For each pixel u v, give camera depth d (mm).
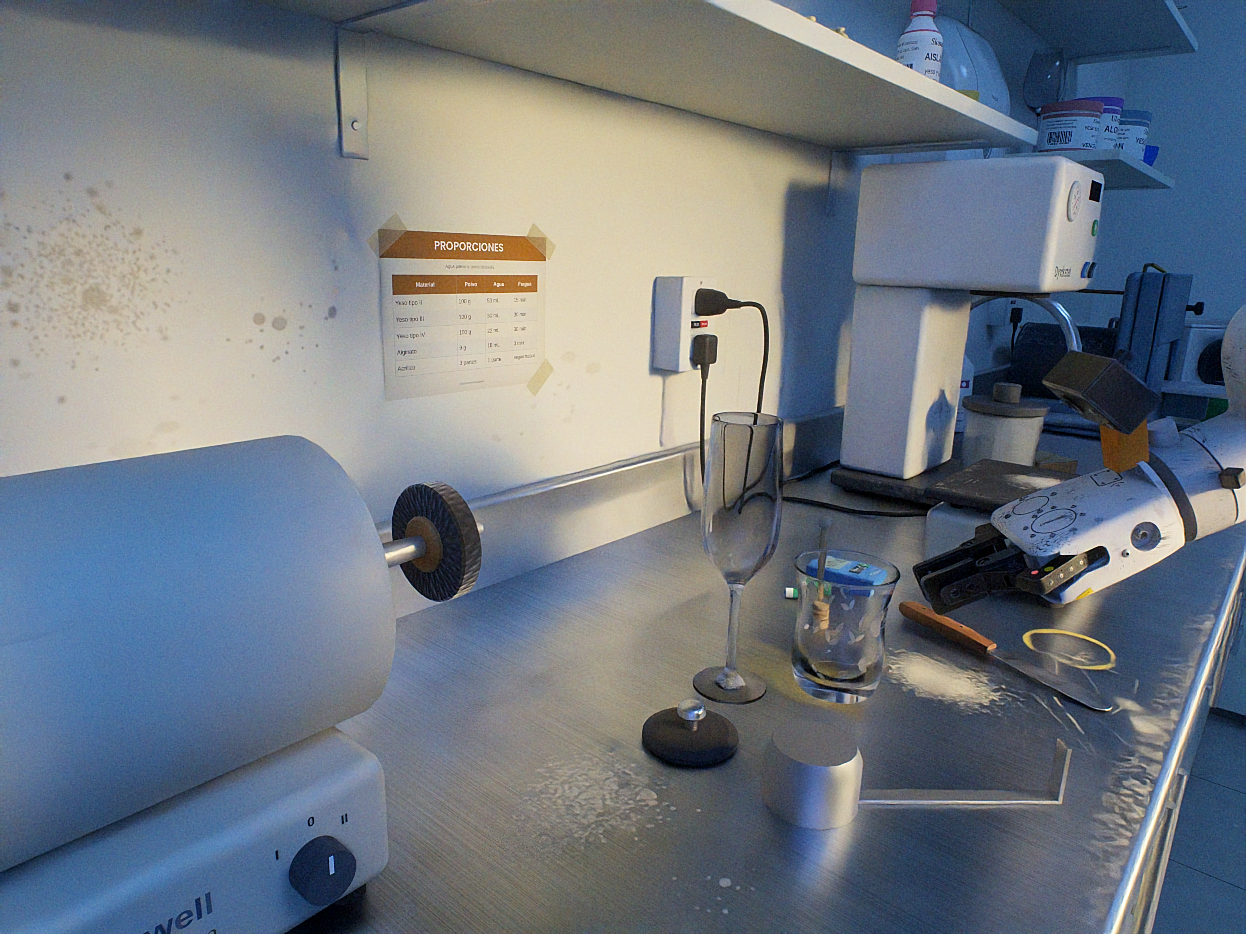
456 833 475
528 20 620
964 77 1339
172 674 327
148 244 570
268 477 388
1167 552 564
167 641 326
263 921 372
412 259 733
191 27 565
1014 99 1852
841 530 1036
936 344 1146
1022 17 1772
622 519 977
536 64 763
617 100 893
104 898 320
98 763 312
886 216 1095
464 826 481
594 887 437
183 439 611
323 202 661
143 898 328
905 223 1080
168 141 567
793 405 1320
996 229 1009
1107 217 2731
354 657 392
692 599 812
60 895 318
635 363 998
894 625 767
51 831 314
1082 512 581
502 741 566
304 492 391
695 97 897
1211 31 2473
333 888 379
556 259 867
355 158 672
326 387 692
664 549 949
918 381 1127
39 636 296
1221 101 2486
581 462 955
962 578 604
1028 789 531
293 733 391
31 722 291
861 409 1185
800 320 1287
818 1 1162
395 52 685
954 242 1044
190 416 612
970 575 603
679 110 975
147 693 320
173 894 337
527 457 887
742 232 1121
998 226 1007
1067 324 1402
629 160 925
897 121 1007
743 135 1083
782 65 738
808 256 1270
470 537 492
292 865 376
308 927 406
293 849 378
